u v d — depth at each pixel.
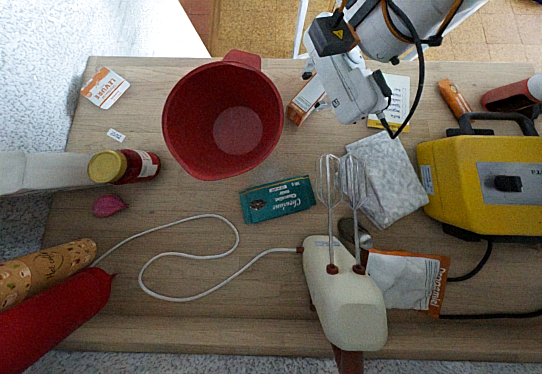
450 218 0.327
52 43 0.402
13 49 0.343
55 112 0.410
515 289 0.366
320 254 0.300
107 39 0.531
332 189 0.406
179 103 0.337
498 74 0.461
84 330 0.324
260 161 0.290
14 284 0.257
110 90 0.430
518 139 0.321
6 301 0.249
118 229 0.390
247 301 0.363
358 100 0.280
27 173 0.268
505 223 0.294
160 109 0.445
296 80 0.459
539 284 0.367
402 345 0.307
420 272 0.329
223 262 0.377
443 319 0.356
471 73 0.462
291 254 0.380
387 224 0.375
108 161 0.315
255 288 0.367
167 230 0.390
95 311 0.296
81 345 0.304
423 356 0.299
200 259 0.378
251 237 0.386
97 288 0.299
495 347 0.307
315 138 0.429
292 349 0.302
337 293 0.218
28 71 0.364
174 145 0.308
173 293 0.366
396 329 0.338
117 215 0.396
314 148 0.424
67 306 0.257
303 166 0.416
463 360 0.298
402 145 0.425
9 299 0.251
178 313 0.359
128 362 0.289
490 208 0.298
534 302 0.361
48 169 0.289
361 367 0.216
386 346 0.305
